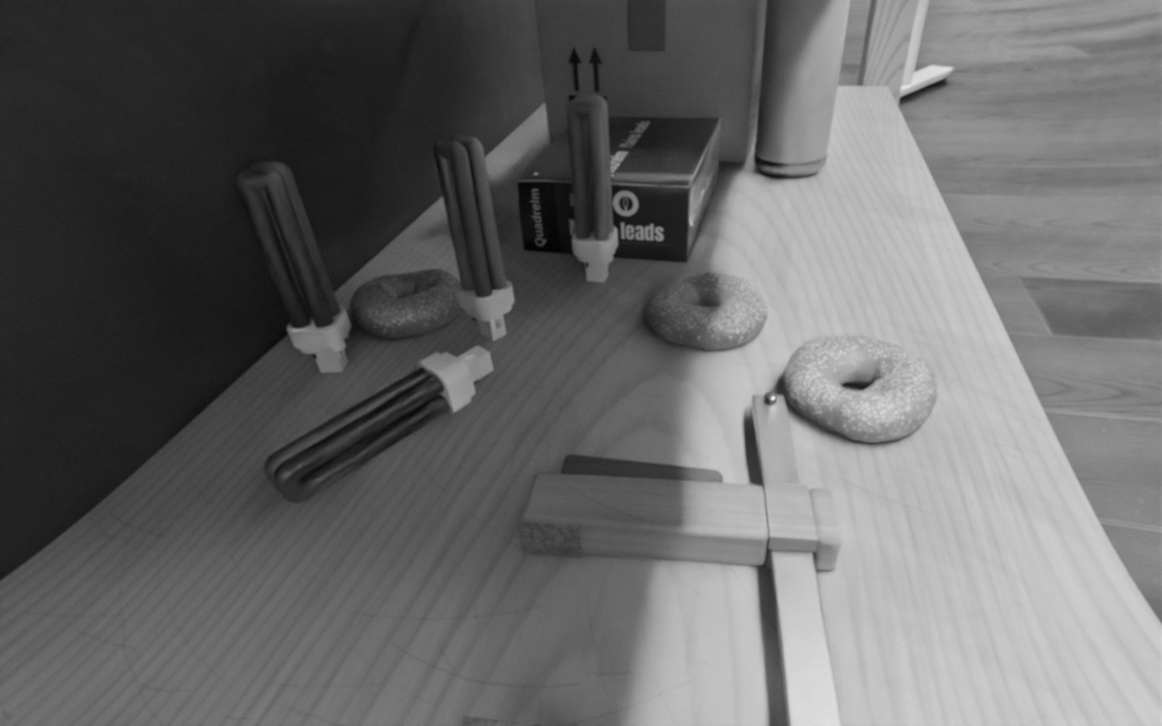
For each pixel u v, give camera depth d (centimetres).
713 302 49.4
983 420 39.0
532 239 61.0
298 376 47.0
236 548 34.4
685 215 55.4
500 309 47.3
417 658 28.8
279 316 51.0
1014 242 104.5
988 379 42.1
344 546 34.1
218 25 43.0
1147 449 66.3
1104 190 118.4
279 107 49.0
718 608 29.9
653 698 26.7
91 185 35.9
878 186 69.4
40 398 34.4
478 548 33.5
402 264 61.0
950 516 33.4
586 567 32.1
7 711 28.6
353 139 58.2
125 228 37.9
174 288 41.5
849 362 41.1
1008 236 106.3
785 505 31.5
